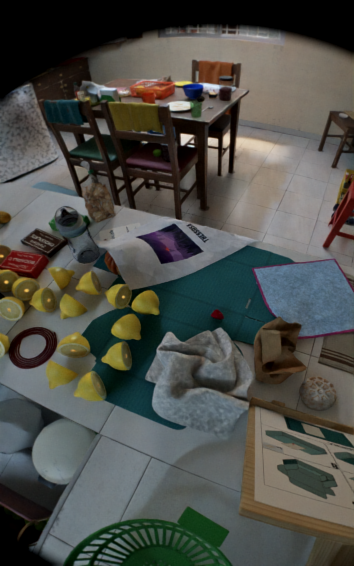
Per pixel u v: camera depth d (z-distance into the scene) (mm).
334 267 686
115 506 406
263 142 2879
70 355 532
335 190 2411
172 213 2166
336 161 2567
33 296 561
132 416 486
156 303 570
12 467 1173
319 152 2805
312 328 586
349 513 210
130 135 1529
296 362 513
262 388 520
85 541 303
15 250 703
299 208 2241
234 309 611
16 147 2227
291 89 2596
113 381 517
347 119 2338
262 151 2760
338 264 692
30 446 1154
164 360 478
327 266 687
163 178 1767
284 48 2235
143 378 522
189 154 1829
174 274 652
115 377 521
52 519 387
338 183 2479
